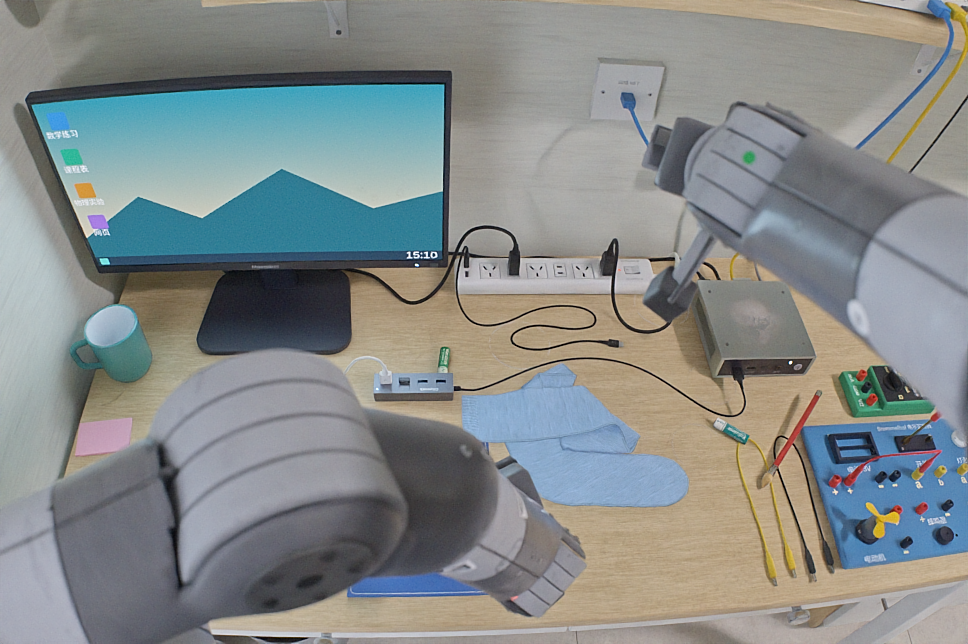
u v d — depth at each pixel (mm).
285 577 248
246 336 994
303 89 745
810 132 296
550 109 954
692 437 941
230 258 936
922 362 195
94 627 237
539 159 1020
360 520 250
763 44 879
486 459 341
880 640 1123
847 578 818
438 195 875
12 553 234
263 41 846
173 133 774
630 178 1055
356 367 986
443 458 315
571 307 1076
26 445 791
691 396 984
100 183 818
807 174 264
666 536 850
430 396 947
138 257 921
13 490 754
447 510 309
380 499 260
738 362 976
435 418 941
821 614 1449
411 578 800
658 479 896
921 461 911
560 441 922
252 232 903
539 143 998
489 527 334
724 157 322
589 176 1049
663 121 976
